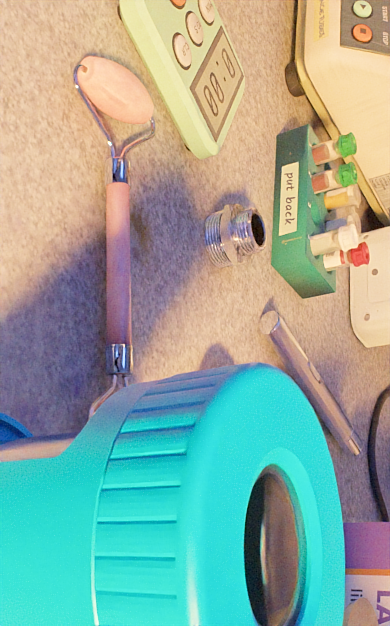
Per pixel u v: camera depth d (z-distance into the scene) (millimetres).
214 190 371
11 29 255
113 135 300
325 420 442
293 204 424
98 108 294
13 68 253
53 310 253
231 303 369
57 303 256
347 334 516
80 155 279
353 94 462
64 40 281
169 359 312
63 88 276
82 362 263
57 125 270
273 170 442
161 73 322
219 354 351
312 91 483
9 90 250
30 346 241
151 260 311
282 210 428
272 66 466
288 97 483
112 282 270
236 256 347
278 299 421
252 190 412
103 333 276
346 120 482
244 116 417
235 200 391
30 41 263
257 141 428
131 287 296
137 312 297
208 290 351
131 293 295
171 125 343
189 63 329
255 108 432
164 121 338
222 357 353
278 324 385
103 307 278
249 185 409
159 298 313
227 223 345
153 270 312
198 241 349
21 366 236
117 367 262
